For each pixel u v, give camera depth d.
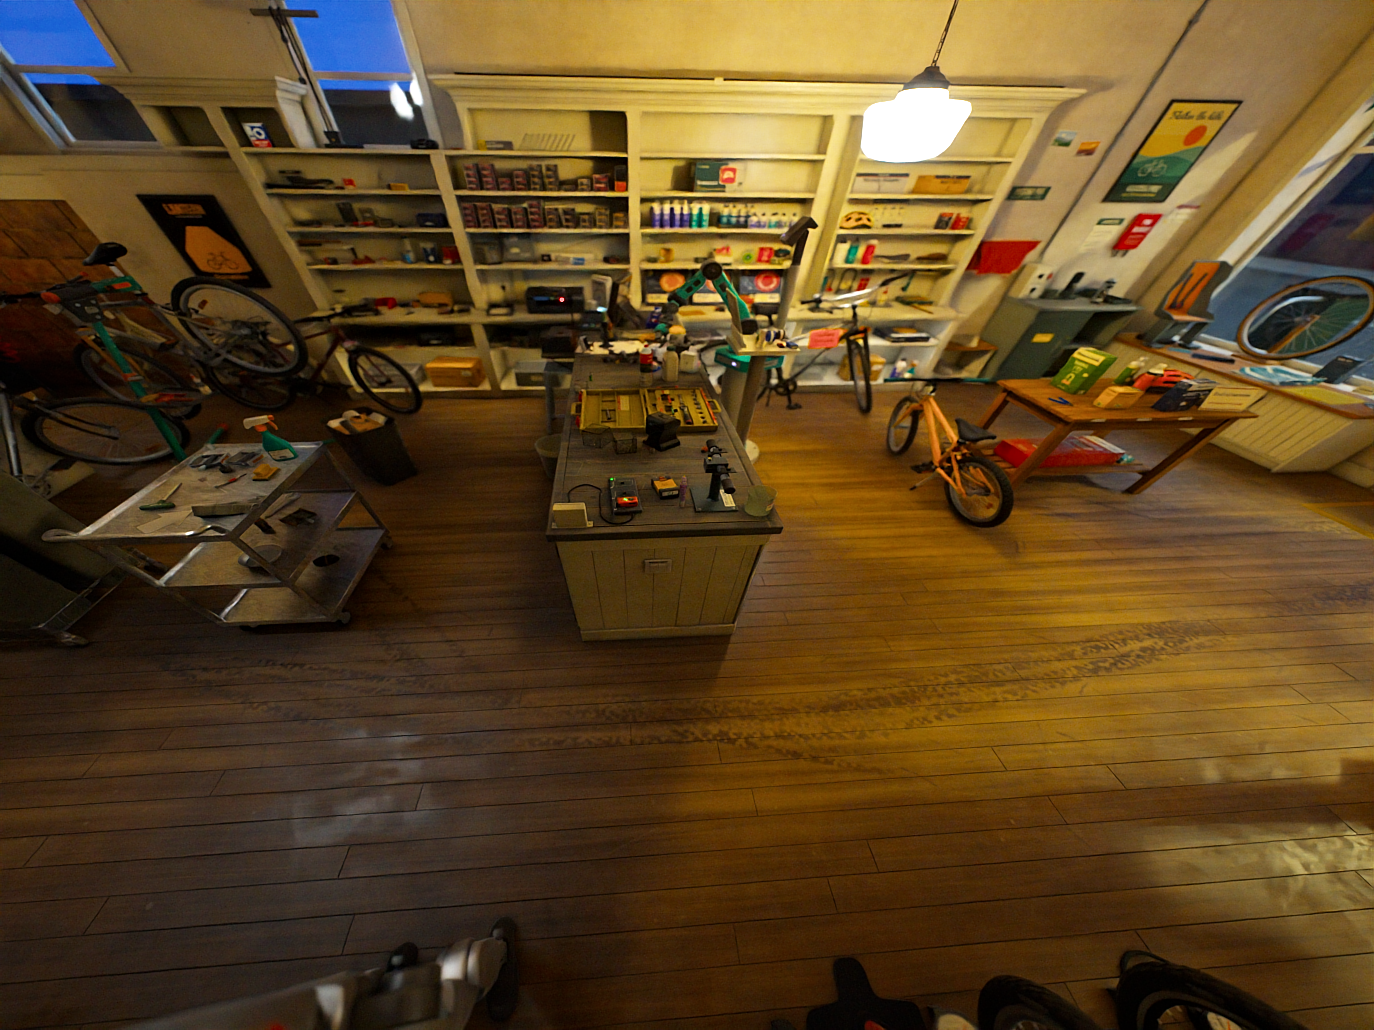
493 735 1.580
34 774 1.466
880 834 1.352
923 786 1.459
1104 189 3.383
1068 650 1.884
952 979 1.109
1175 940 1.169
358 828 1.353
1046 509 2.683
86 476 2.873
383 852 1.306
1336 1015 1.067
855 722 1.628
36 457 2.642
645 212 3.312
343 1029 0.612
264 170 2.976
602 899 1.226
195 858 1.291
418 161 2.999
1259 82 2.947
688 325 4.025
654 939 1.162
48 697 1.679
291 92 2.620
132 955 1.131
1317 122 3.021
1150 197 3.433
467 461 3.071
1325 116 2.986
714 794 1.435
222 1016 0.432
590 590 1.579
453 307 3.625
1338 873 1.285
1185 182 3.378
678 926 1.183
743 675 1.777
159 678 1.745
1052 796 1.439
